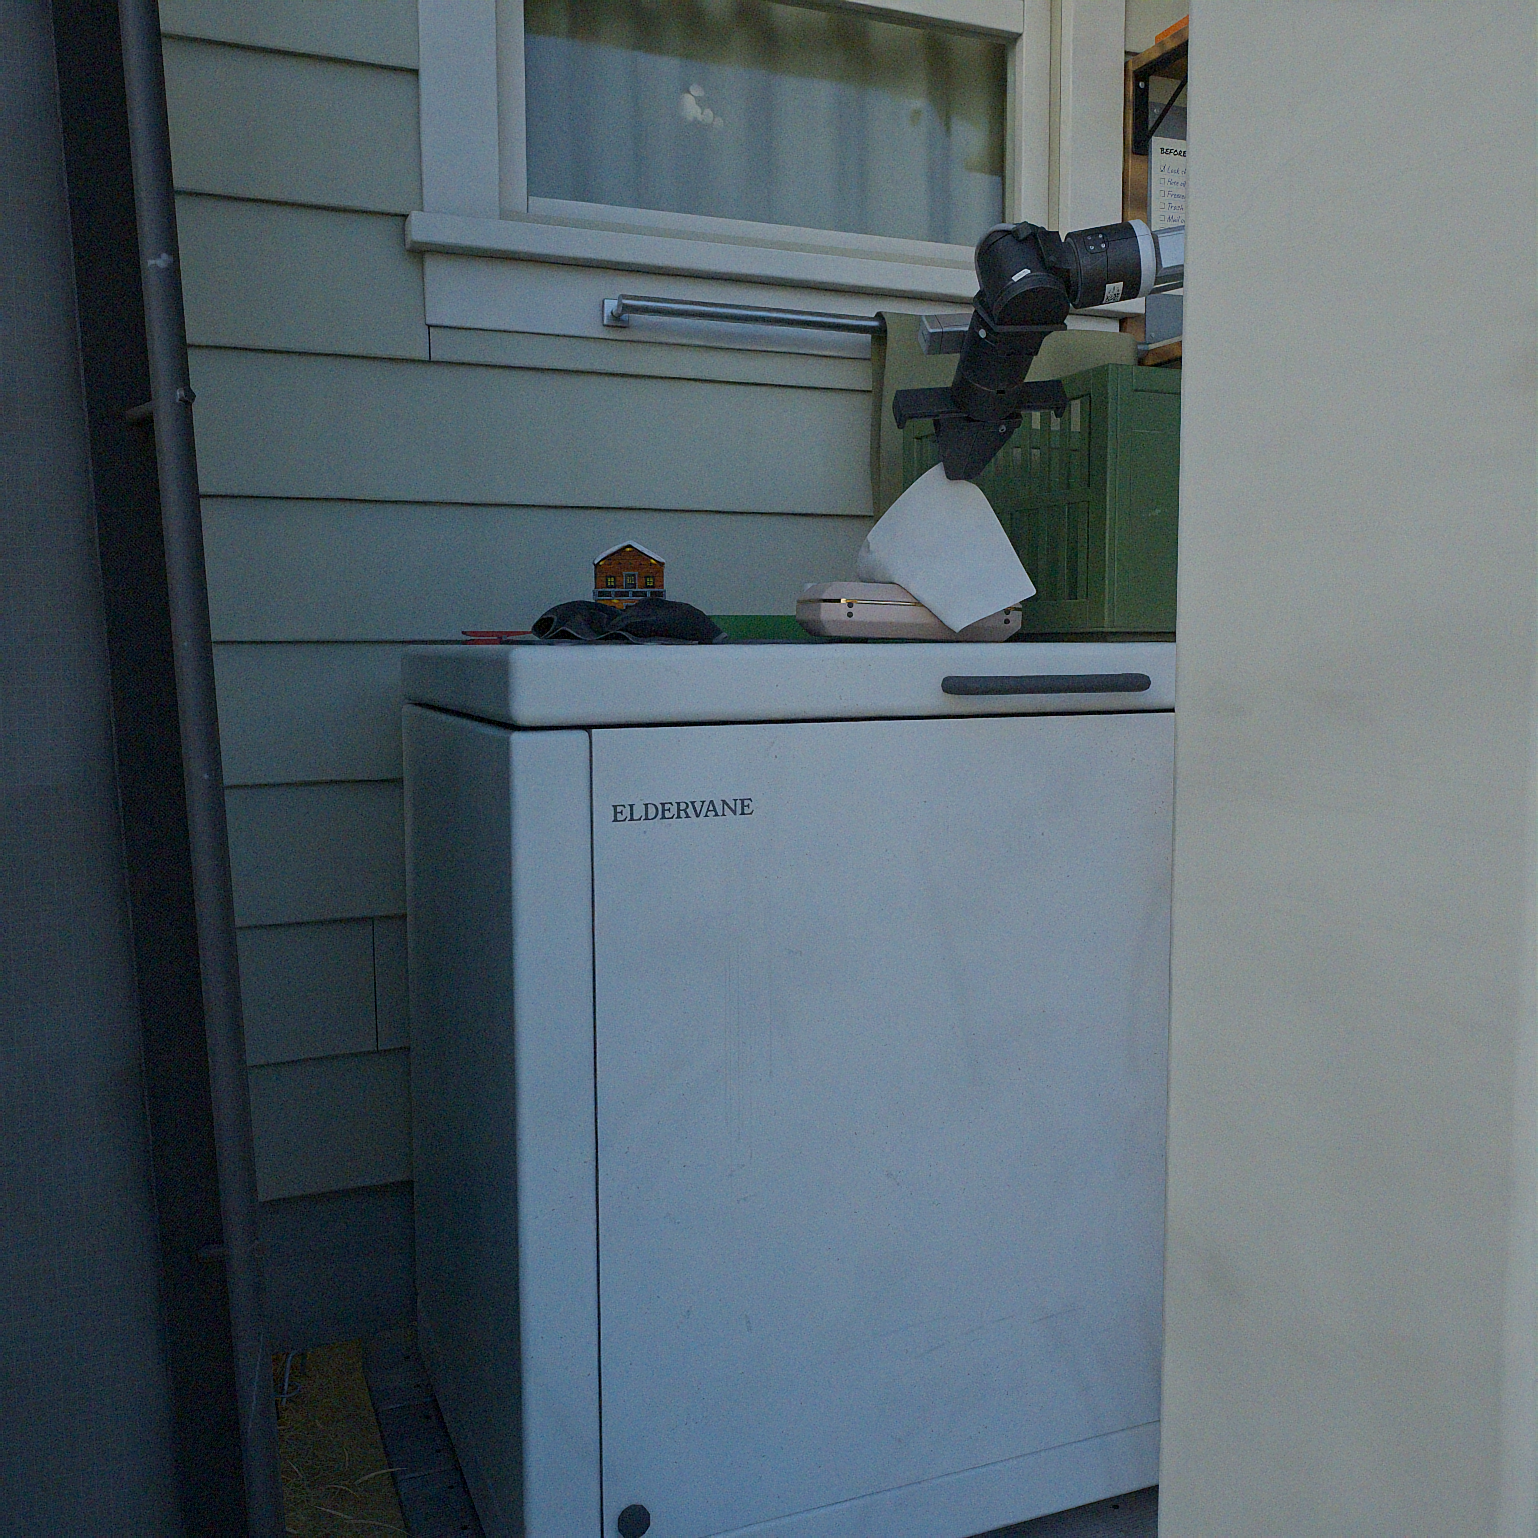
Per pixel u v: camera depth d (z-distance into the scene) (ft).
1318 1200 0.852
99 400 2.025
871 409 6.154
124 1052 2.090
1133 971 4.383
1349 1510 0.838
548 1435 3.778
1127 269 3.584
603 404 5.860
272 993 5.535
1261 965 0.889
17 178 1.999
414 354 5.533
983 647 4.089
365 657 5.583
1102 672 4.236
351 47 5.362
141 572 2.086
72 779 2.052
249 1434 2.116
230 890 2.095
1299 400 0.842
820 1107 4.010
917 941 4.087
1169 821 4.391
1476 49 0.722
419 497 5.582
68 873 2.054
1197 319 0.922
